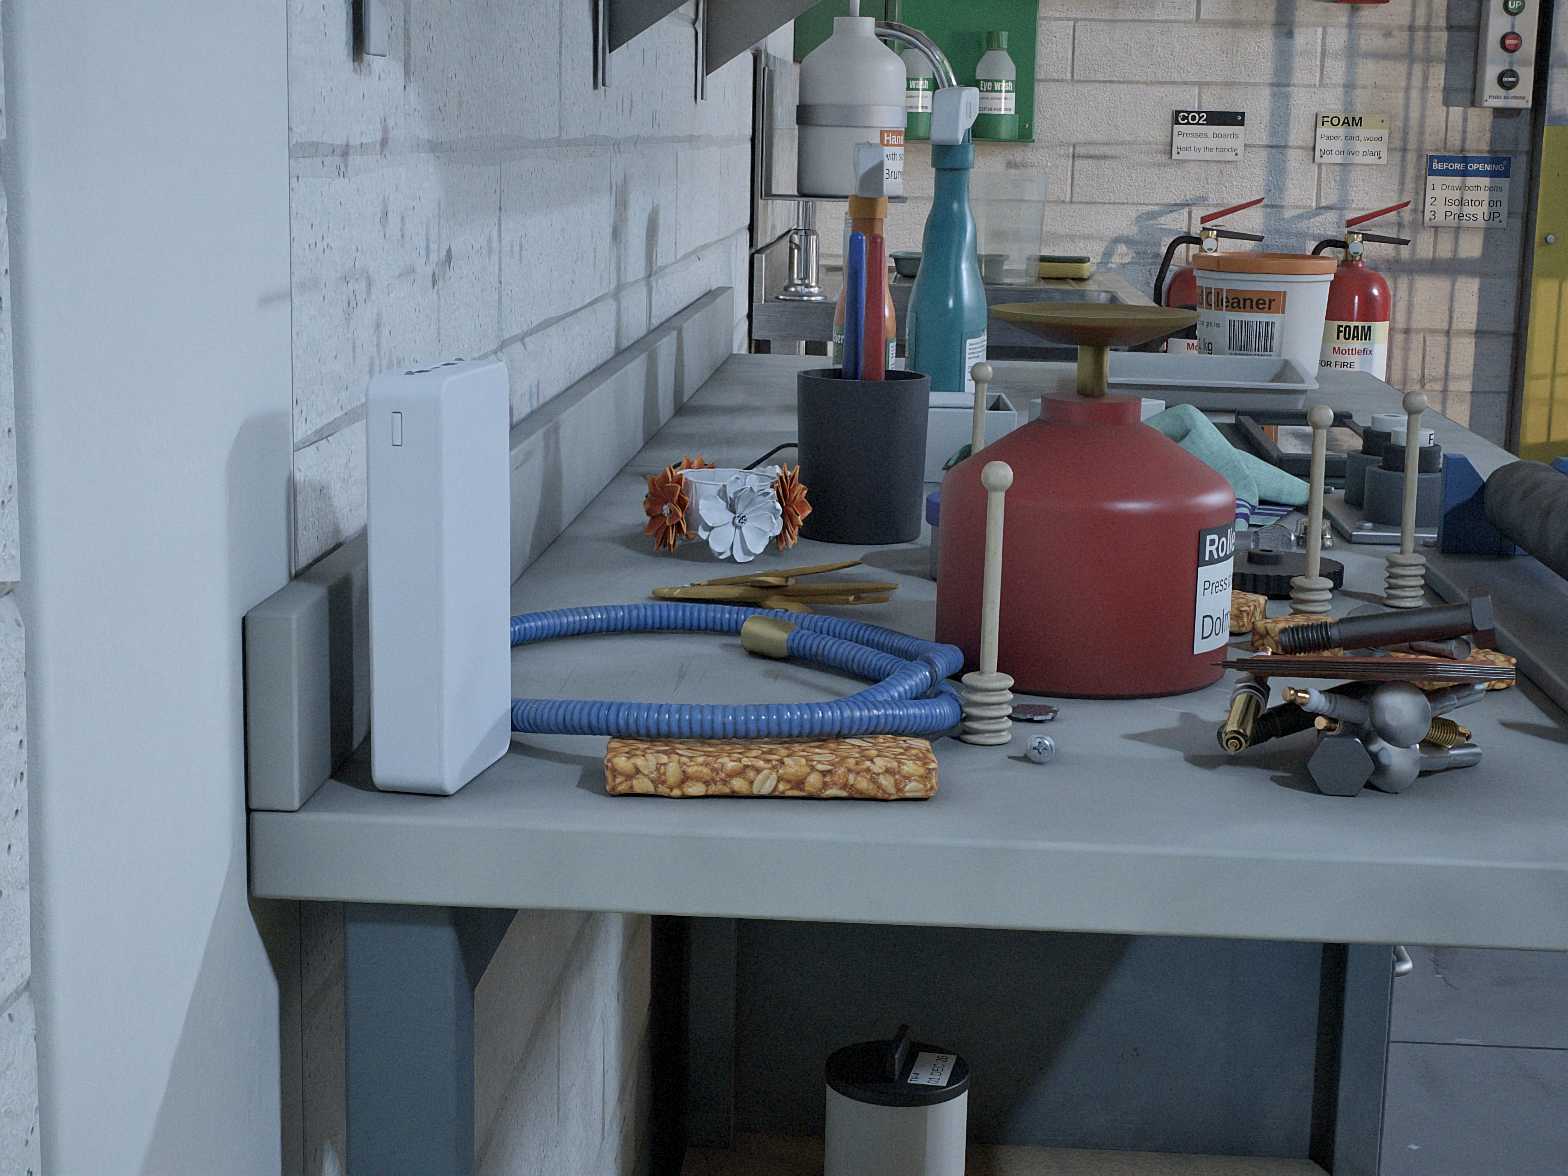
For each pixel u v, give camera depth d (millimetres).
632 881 844
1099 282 3743
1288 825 859
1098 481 1035
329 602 880
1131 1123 2247
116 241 698
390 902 851
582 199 1638
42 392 644
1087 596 1033
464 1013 886
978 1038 2242
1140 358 2396
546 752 936
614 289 1823
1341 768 897
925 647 1075
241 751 844
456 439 855
